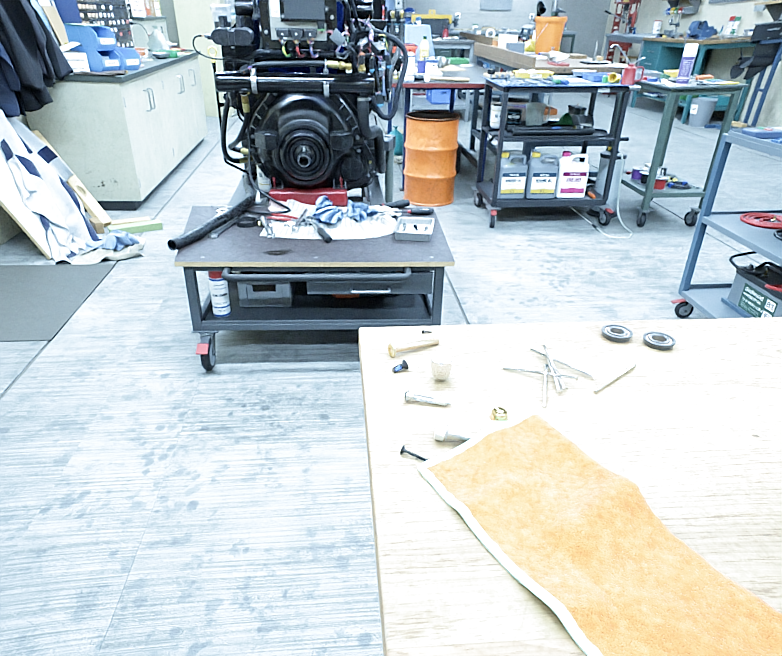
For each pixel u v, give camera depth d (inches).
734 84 138.50
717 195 182.29
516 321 106.78
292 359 93.85
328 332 101.95
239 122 284.70
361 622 53.96
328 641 52.33
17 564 59.40
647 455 20.19
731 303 101.42
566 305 112.97
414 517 17.51
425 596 15.19
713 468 19.70
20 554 60.41
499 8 428.64
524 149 169.42
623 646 14.04
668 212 166.53
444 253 86.64
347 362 93.30
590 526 16.59
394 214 100.52
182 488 68.47
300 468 71.61
